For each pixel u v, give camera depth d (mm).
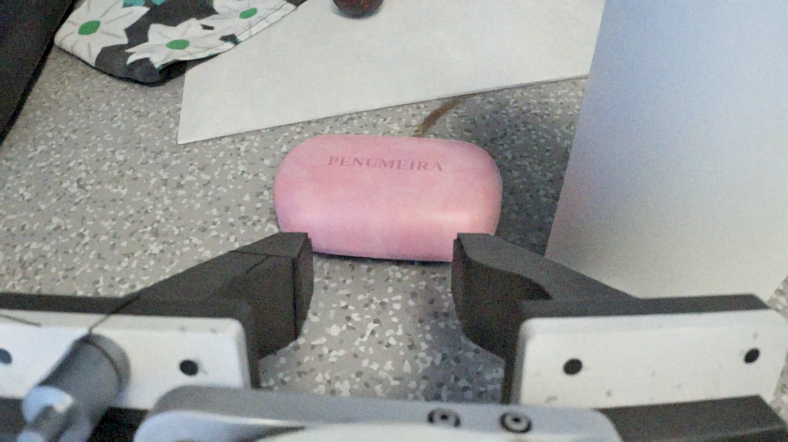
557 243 167
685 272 126
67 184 242
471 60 300
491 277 121
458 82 285
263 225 220
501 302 120
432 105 275
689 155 106
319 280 201
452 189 187
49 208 231
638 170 118
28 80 299
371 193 187
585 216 143
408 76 290
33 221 225
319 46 315
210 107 276
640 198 121
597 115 127
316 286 199
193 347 69
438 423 54
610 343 71
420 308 191
